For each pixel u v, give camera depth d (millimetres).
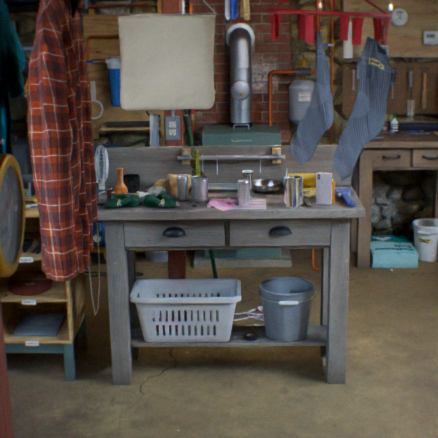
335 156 2295
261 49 6083
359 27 2138
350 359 4388
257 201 4016
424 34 6014
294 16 6153
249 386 4106
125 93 2280
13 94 2581
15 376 4237
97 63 6059
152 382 4166
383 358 4388
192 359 4430
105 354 4505
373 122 2216
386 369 4255
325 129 2427
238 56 5908
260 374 4237
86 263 2409
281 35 6055
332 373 4094
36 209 3973
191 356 4468
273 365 4339
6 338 4158
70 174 2126
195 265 5940
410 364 4304
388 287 5469
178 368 4323
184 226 3945
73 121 2184
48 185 2070
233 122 6036
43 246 2336
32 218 4455
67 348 4144
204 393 4040
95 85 6190
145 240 3965
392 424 3691
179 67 2256
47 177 2069
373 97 2227
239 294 4113
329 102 2463
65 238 2097
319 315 5014
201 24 2241
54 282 4327
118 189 4149
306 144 2465
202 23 2241
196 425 3730
